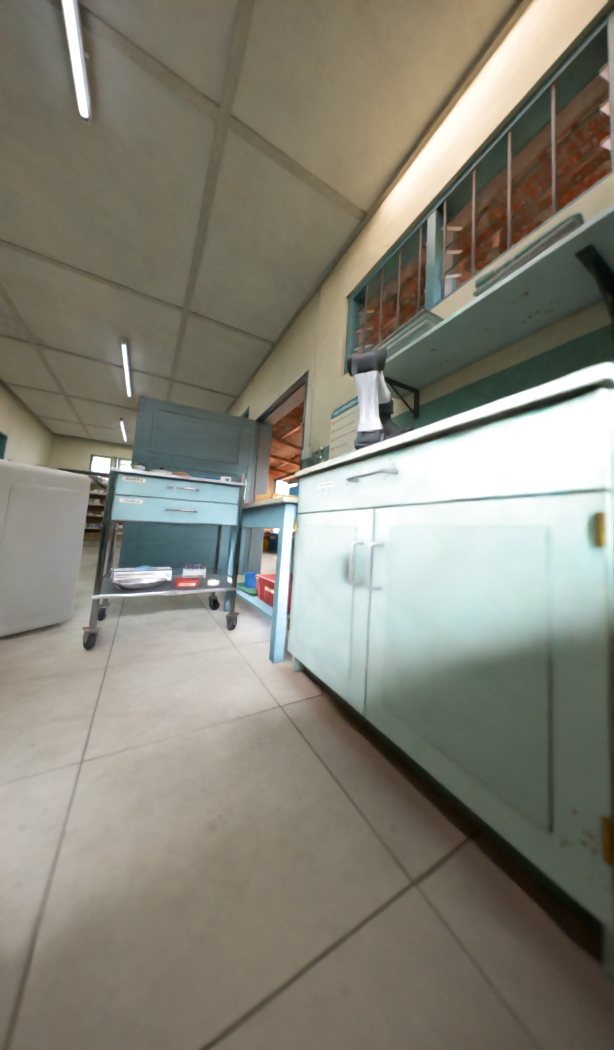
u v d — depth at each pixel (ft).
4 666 2.820
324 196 4.726
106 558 12.016
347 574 2.039
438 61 3.358
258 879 1.182
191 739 1.947
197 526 8.386
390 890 1.163
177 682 2.654
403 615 1.722
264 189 4.687
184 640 3.645
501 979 0.939
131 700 2.353
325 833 1.373
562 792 1.041
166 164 4.414
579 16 2.526
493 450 1.376
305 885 1.168
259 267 6.083
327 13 3.077
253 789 1.591
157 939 0.999
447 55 3.314
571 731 1.037
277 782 1.641
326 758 1.830
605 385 1.069
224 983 0.908
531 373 2.565
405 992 0.904
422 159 4.028
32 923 1.026
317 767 1.757
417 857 1.286
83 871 1.185
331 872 1.216
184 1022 0.834
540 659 1.129
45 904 1.084
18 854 1.236
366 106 3.734
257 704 2.367
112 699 2.357
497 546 1.307
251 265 6.044
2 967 0.922
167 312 7.465
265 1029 0.827
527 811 1.115
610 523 1.028
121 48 3.338
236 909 1.086
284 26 3.166
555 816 1.051
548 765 1.075
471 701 1.336
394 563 1.824
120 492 3.486
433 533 1.602
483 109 3.265
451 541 1.504
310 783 1.643
